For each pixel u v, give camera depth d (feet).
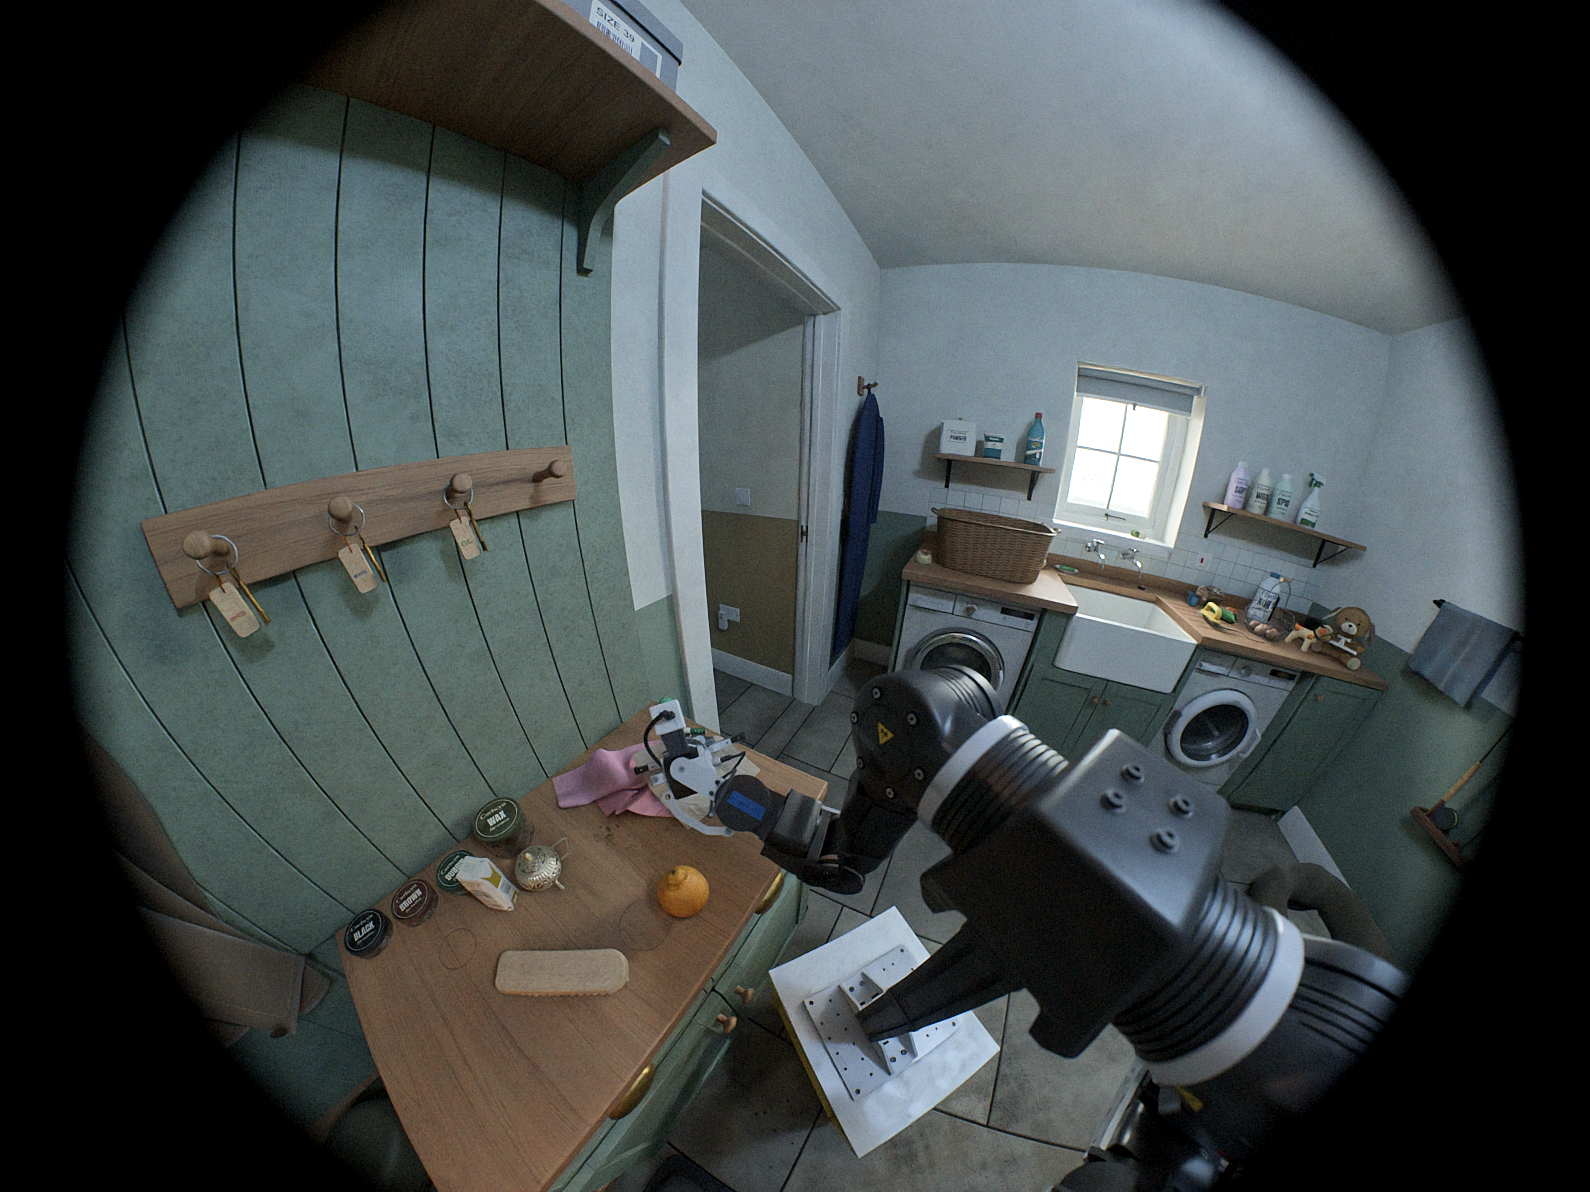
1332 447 2.311
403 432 0.917
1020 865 0.434
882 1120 0.876
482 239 0.871
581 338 1.468
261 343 0.395
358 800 0.876
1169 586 4.501
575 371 1.509
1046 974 0.363
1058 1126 1.004
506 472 1.318
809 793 1.928
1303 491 2.798
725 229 2.174
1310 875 1.600
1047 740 4.625
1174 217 1.903
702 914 1.254
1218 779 3.442
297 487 0.608
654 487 2.267
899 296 5.104
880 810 0.899
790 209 2.577
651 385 2.004
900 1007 0.933
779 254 2.644
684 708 3.064
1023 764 0.576
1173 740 3.655
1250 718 2.940
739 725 6.050
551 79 0.492
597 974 0.877
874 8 0.841
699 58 1.125
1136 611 4.500
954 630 4.961
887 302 5.240
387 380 0.802
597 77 0.537
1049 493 5.188
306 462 0.636
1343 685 1.994
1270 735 2.797
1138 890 0.276
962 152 2.128
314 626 0.744
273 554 0.573
